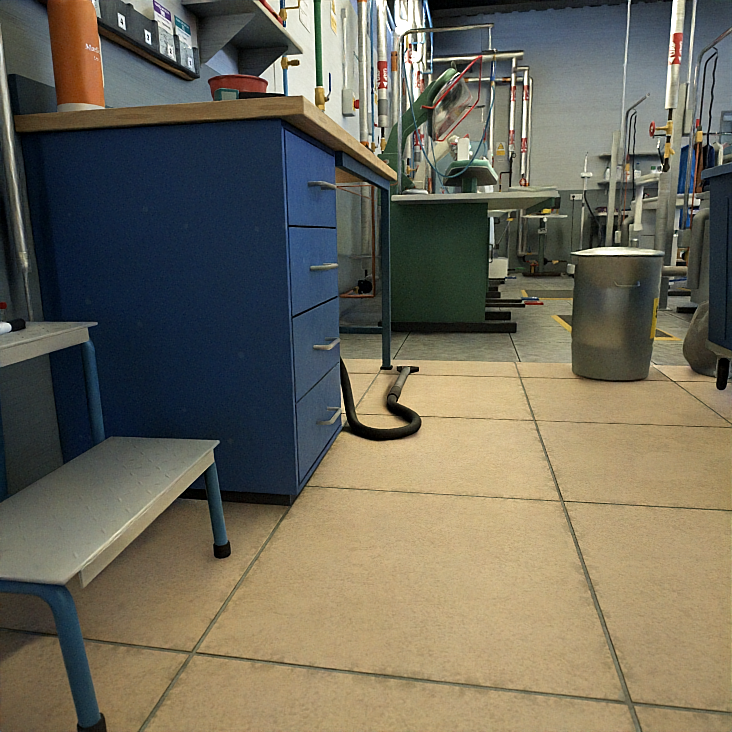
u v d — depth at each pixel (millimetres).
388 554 1116
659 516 1242
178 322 1268
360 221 5124
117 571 1072
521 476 1465
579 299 2414
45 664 836
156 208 1221
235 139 1161
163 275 1251
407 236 3591
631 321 2305
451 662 829
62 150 1231
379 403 2124
